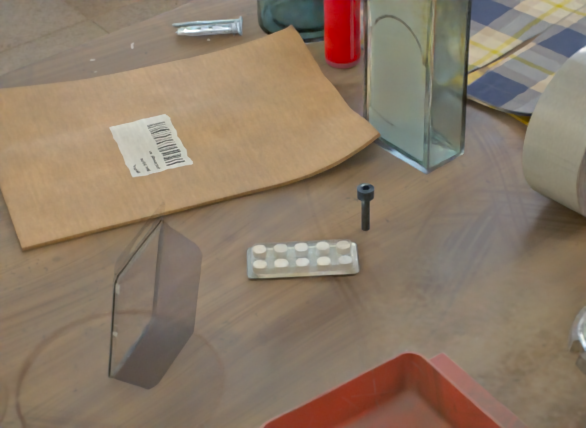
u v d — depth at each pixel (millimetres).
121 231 1080
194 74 1248
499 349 967
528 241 1059
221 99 1212
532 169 1045
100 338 985
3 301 1019
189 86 1231
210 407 930
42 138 1174
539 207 1091
